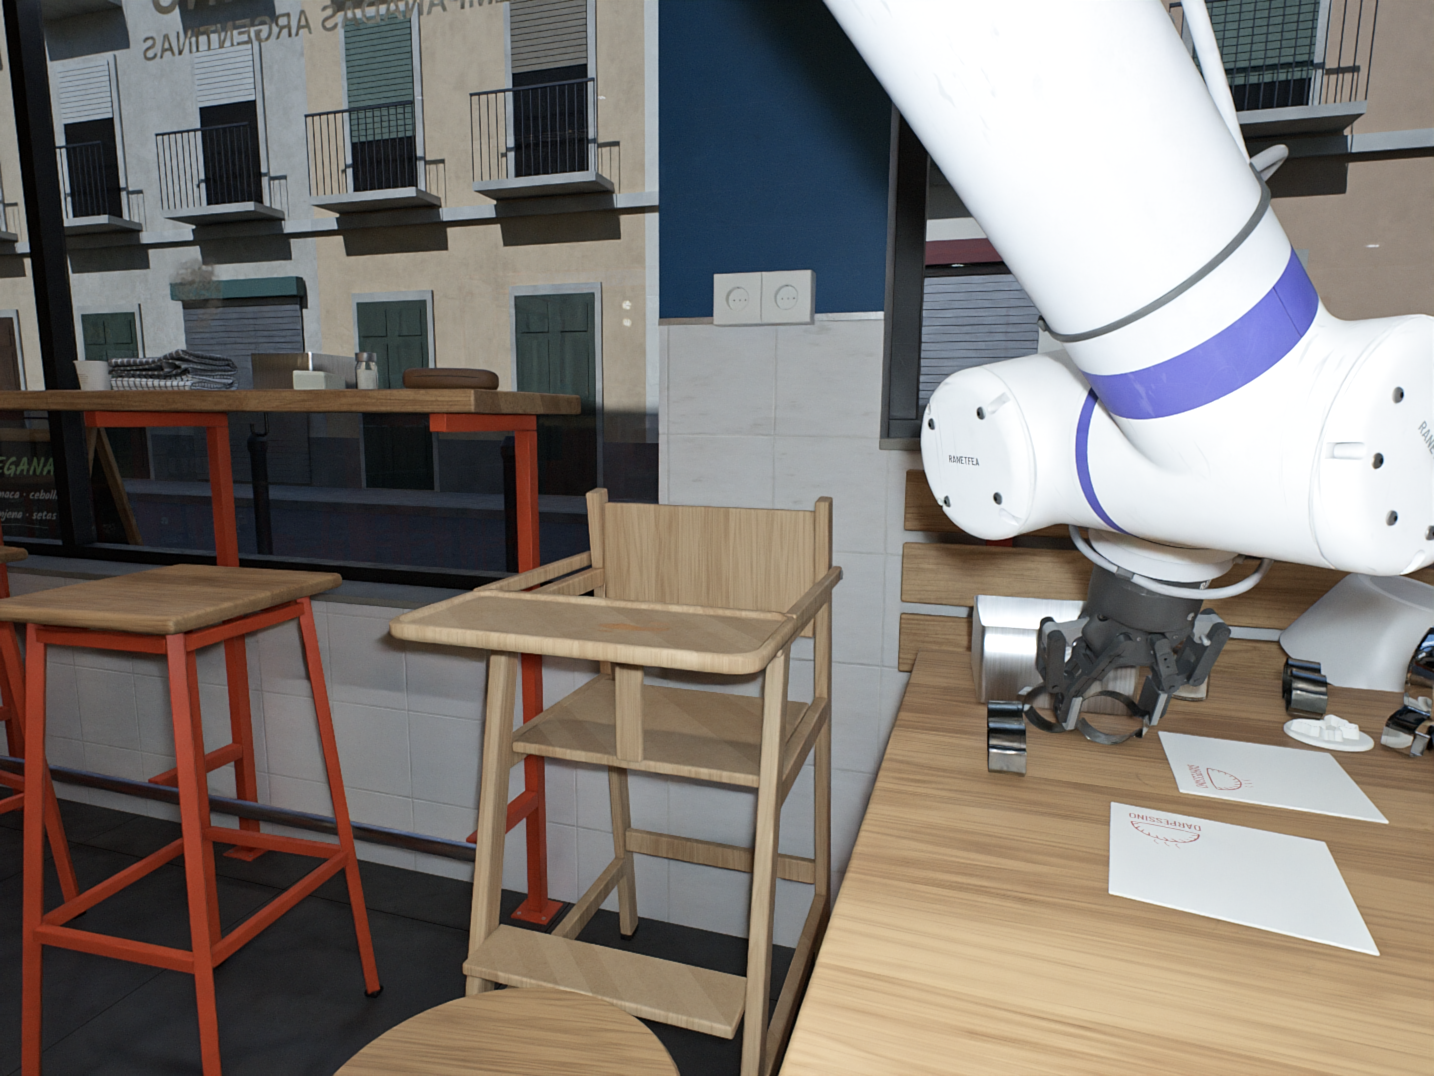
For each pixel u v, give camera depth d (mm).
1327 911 436
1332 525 303
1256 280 298
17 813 2069
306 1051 1302
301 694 1852
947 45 269
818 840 1393
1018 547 1306
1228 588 542
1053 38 261
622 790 1504
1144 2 266
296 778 1892
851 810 1493
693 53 1392
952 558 1325
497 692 1093
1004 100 274
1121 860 486
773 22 1346
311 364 1524
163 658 1968
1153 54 268
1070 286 312
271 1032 1342
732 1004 967
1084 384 411
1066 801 565
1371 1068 333
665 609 1009
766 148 1377
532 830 1640
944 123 291
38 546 2234
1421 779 605
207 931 1091
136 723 2027
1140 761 633
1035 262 314
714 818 1580
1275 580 1191
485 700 1703
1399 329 298
